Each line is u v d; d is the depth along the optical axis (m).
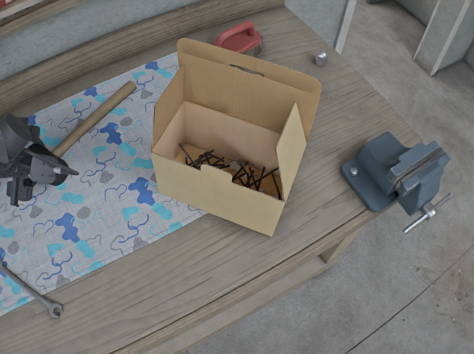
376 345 1.452
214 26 1.062
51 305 0.658
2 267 0.688
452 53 2.201
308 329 1.494
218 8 1.013
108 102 0.866
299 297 1.562
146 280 0.701
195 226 0.758
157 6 0.931
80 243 0.730
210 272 0.713
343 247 1.374
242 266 0.720
